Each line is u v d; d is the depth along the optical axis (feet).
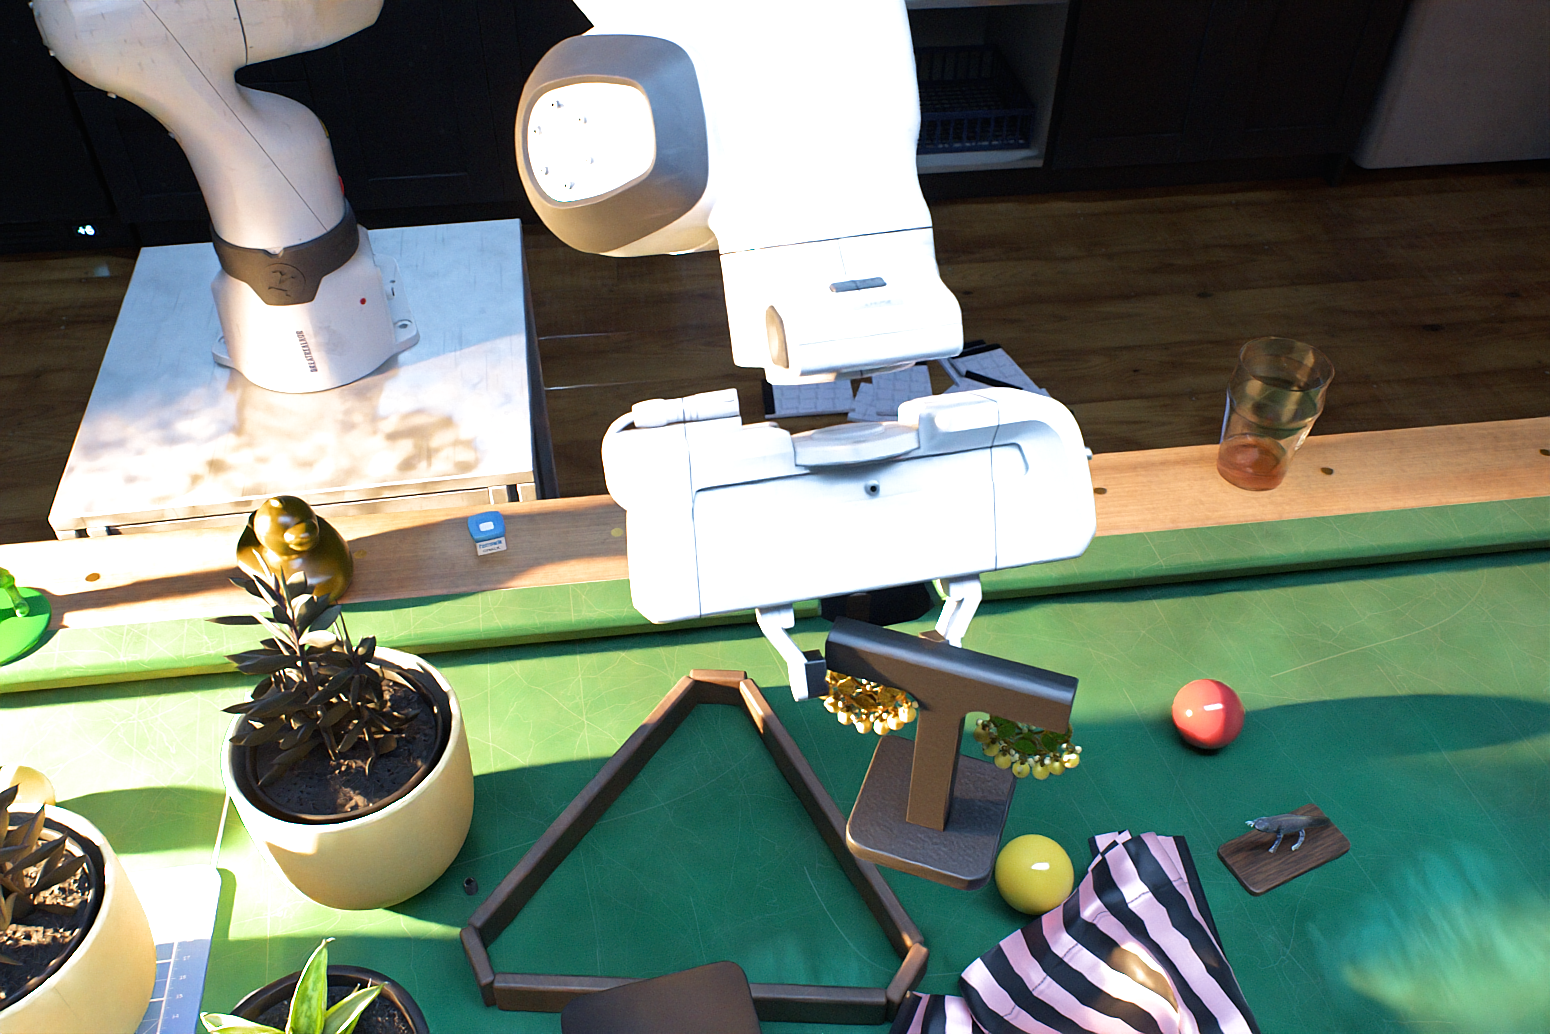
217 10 3.157
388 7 8.337
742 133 1.645
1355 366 8.578
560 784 3.006
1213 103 9.582
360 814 2.480
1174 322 8.921
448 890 2.804
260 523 3.080
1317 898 2.815
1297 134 9.858
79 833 2.455
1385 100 9.882
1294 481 3.610
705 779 3.021
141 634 3.150
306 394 3.872
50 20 3.055
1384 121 9.977
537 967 2.678
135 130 8.651
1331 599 3.464
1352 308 9.071
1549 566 3.565
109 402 3.833
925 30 10.897
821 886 2.822
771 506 1.781
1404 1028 2.606
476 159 9.090
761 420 8.092
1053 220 9.886
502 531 3.328
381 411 3.818
